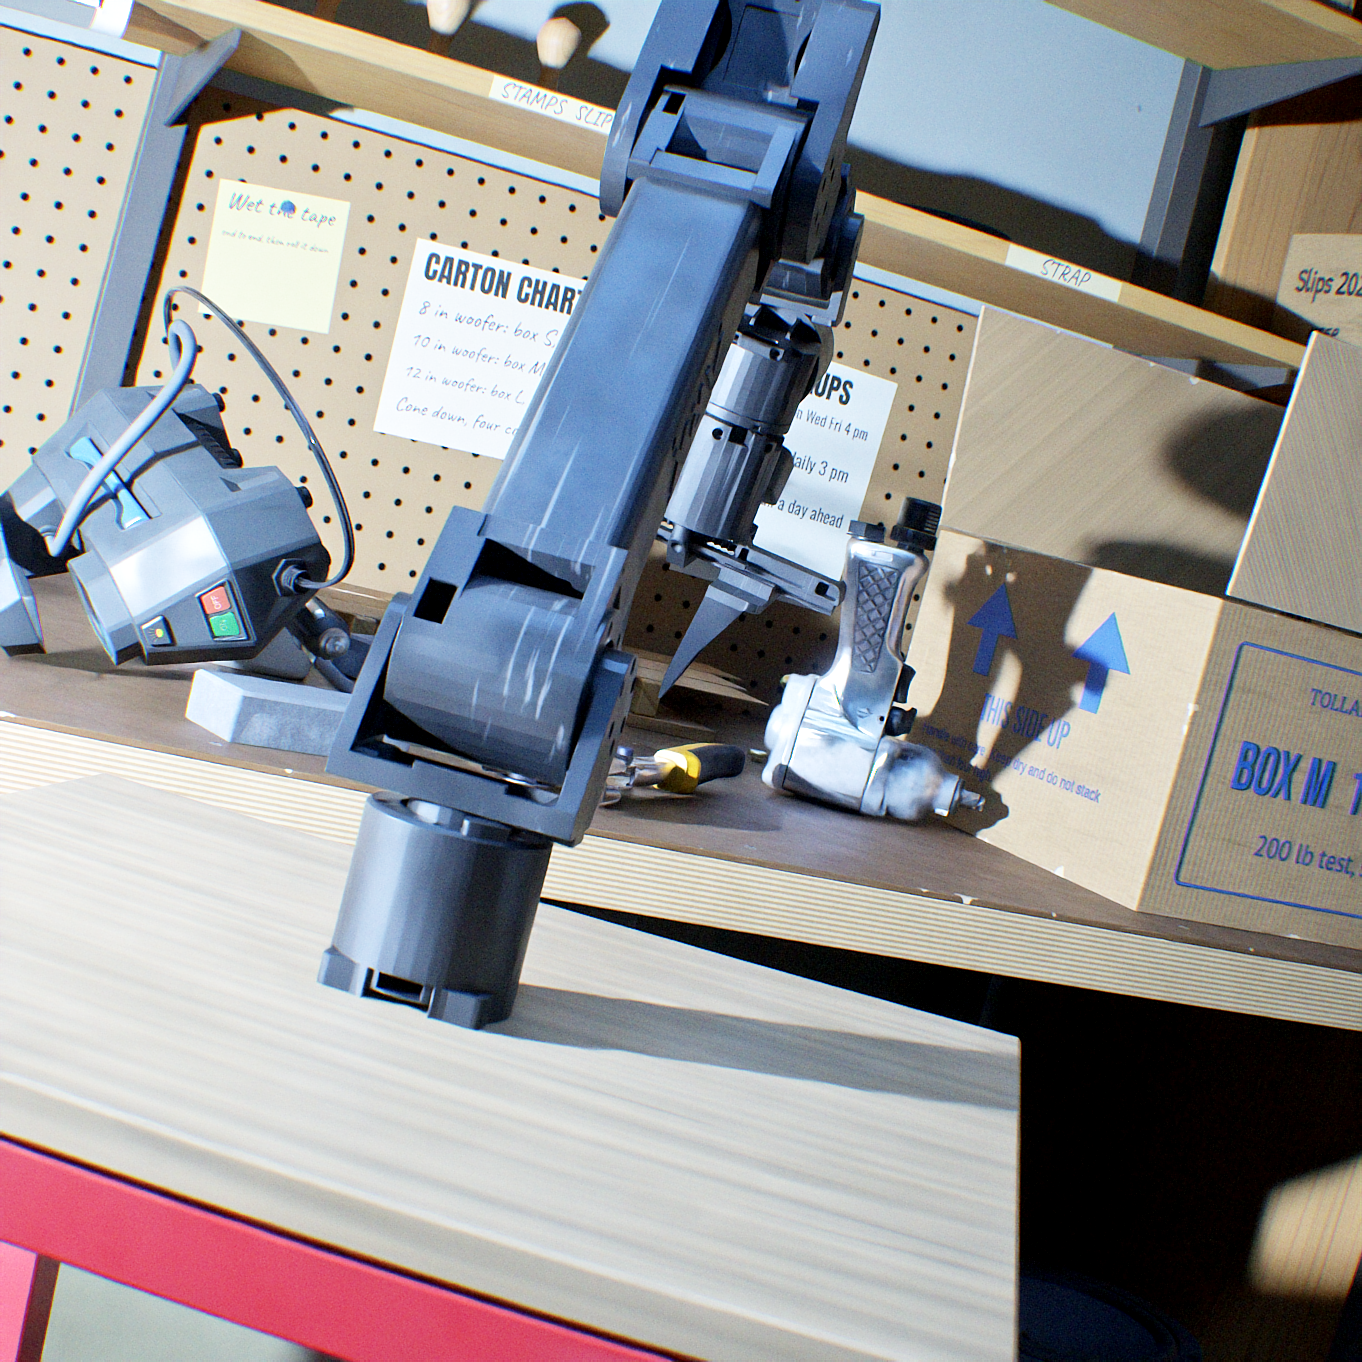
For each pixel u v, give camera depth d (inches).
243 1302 20.30
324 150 64.27
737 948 75.78
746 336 43.74
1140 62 75.96
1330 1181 62.24
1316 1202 62.56
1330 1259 61.48
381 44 54.70
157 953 26.29
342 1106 22.42
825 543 72.57
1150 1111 70.50
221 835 34.08
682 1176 23.08
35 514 44.83
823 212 34.84
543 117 56.87
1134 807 50.56
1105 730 52.12
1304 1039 64.63
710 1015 30.75
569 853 41.91
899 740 54.52
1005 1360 19.86
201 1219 20.33
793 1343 19.50
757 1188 23.32
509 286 67.10
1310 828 51.57
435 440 67.05
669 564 70.65
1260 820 50.88
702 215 32.48
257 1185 20.17
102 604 41.69
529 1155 22.46
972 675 57.62
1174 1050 70.09
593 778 27.36
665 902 42.84
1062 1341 58.27
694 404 30.95
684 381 30.49
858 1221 23.04
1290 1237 63.21
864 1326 19.89
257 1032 24.20
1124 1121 71.61
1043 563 55.75
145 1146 20.32
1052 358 61.73
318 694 42.98
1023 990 78.50
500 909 26.91
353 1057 24.25
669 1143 24.15
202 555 41.50
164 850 31.94
